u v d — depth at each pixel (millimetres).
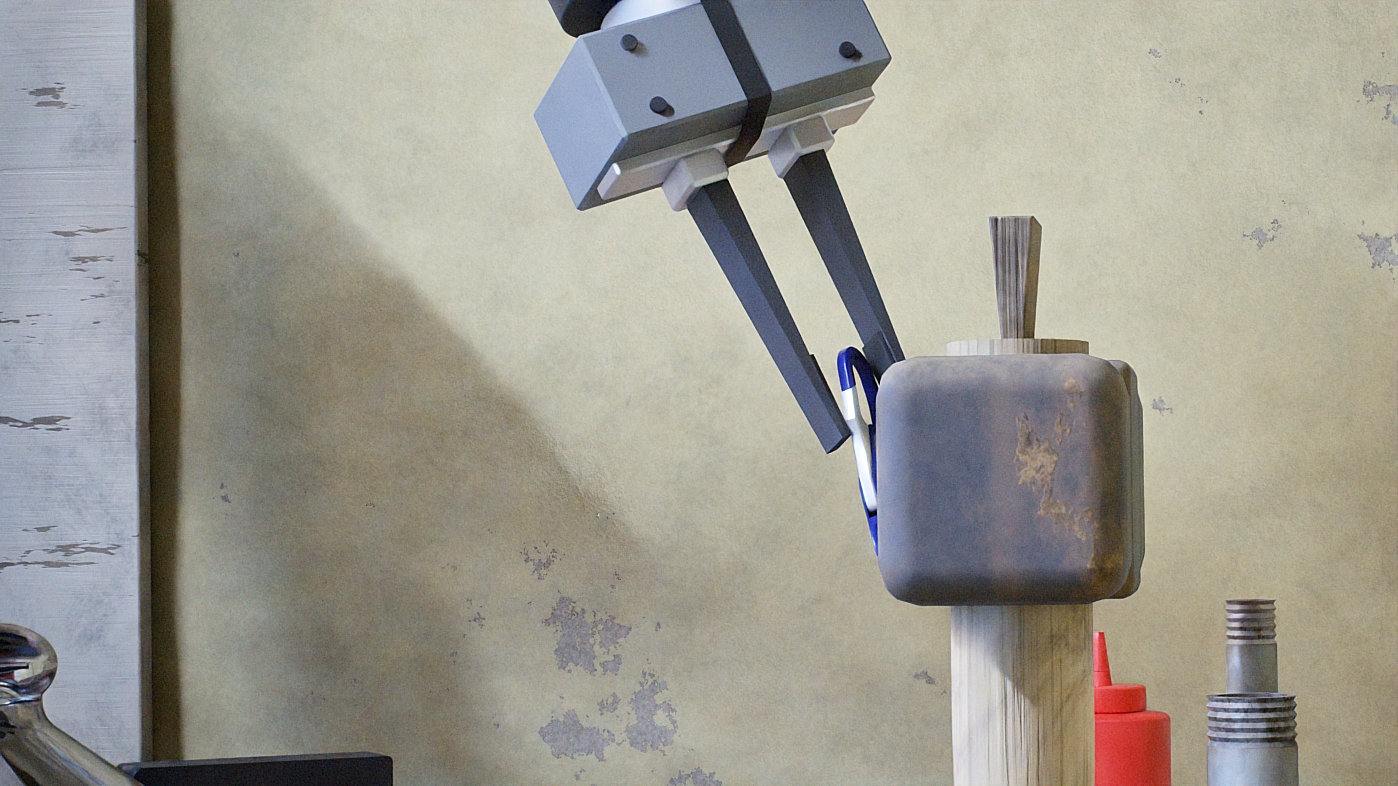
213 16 1617
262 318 1610
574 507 1593
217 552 1609
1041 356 545
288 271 1610
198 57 1617
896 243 1581
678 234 1591
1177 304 1567
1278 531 1559
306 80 1611
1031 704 573
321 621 1603
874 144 1583
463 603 1597
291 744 1603
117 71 1598
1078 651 579
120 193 1596
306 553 1605
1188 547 1563
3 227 1602
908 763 1573
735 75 1138
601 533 1591
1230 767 1187
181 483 1612
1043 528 539
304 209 1610
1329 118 1562
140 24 1605
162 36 1619
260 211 1612
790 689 1580
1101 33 1574
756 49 1145
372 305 1605
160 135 1618
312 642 1604
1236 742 1187
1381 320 1557
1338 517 1556
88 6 1600
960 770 581
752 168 1588
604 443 1592
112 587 1592
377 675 1600
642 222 1593
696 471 1587
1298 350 1560
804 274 1585
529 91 1600
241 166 1613
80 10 1601
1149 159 1570
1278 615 1558
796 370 1137
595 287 1594
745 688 1582
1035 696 573
